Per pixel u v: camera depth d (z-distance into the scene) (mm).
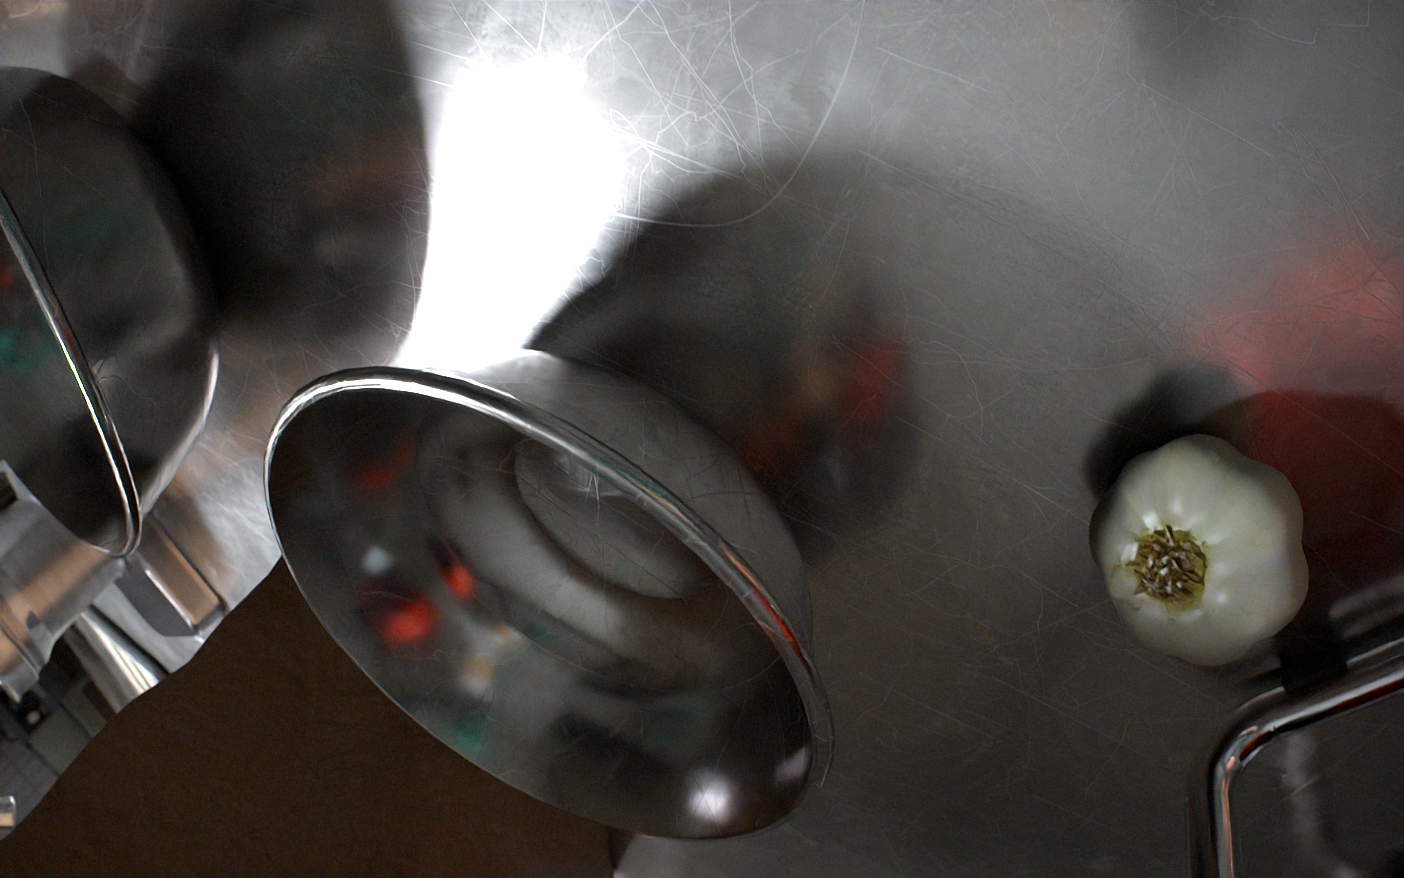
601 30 145
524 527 239
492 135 169
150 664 670
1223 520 119
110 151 173
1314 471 134
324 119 185
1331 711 145
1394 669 134
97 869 182
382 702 268
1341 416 126
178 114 206
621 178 163
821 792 275
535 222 179
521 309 196
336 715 267
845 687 232
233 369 273
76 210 157
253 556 369
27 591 349
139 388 183
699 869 369
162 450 204
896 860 288
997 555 181
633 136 156
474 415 208
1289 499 114
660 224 166
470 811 230
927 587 196
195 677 256
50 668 2425
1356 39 90
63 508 249
